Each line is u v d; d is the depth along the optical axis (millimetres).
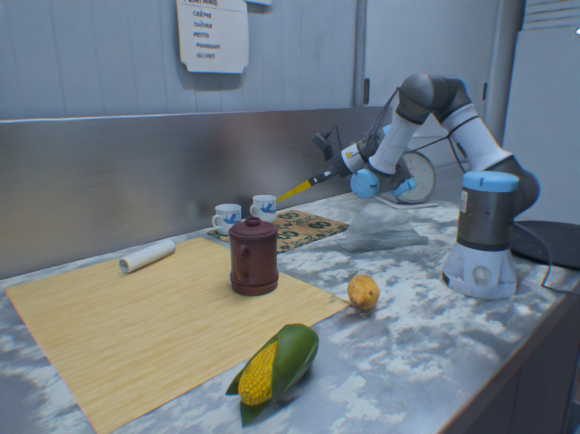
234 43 1100
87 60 882
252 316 672
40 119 826
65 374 535
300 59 1291
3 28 775
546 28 2155
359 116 1471
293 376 486
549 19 2157
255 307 700
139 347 591
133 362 558
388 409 477
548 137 2240
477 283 696
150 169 977
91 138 875
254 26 1153
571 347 1008
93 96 904
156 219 1012
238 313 682
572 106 2137
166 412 473
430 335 622
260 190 1222
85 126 862
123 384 516
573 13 2081
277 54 1226
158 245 895
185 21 994
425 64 1757
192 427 452
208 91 1094
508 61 2328
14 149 785
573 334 992
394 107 1662
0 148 770
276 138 1226
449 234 1064
